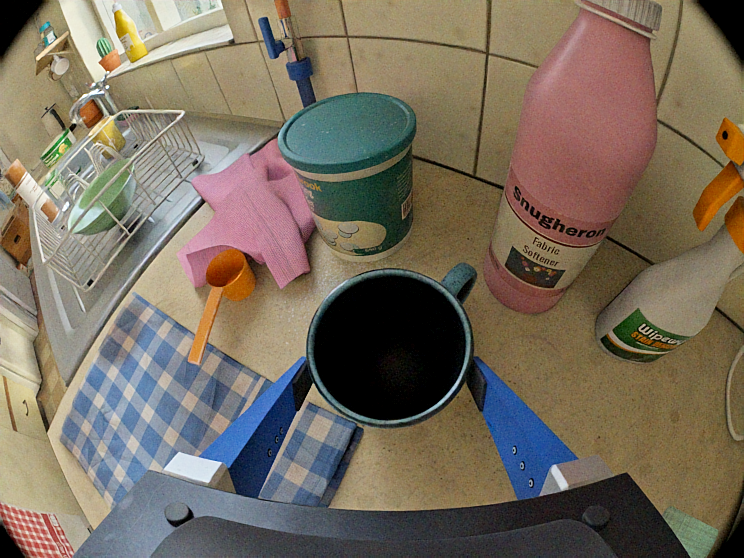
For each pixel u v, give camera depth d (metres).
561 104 0.111
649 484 0.161
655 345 0.177
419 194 0.342
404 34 0.237
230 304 0.302
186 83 0.484
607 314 0.218
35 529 0.354
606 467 0.061
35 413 1.034
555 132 0.121
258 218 0.322
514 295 0.241
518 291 0.233
